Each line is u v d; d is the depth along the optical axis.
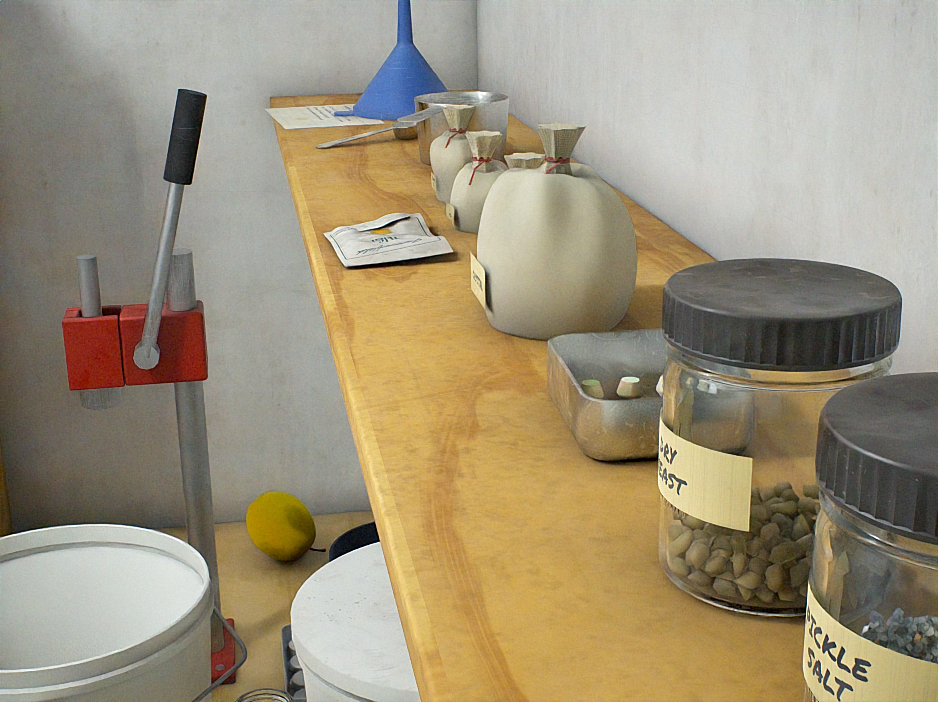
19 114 1.578
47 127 1.588
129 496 1.742
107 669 0.997
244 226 1.662
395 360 0.675
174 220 1.263
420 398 0.623
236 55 1.599
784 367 0.397
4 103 1.572
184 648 1.053
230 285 1.681
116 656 0.998
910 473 0.290
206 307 1.684
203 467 1.375
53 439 1.702
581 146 1.183
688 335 0.414
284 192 1.657
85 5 1.554
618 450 0.541
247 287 1.685
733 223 0.832
